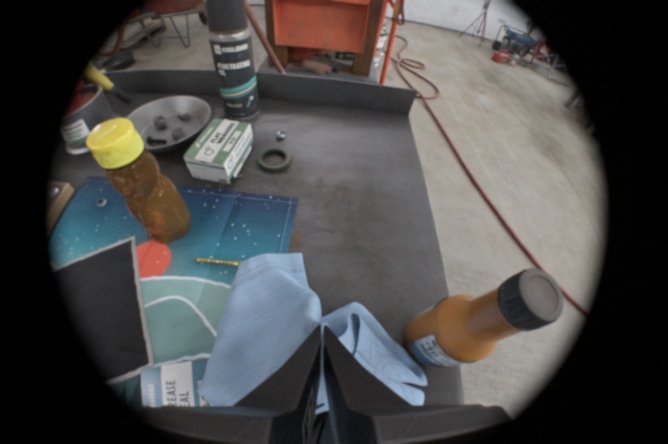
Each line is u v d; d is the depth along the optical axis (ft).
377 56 8.299
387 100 1.542
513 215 4.917
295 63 4.040
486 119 7.218
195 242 0.932
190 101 1.344
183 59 8.172
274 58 2.917
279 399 0.196
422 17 13.332
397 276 0.924
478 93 8.318
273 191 1.124
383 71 4.644
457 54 10.774
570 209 5.215
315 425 0.627
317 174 1.212
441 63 9.706
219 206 1.042
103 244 0.884
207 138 1.106
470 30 13.497
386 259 0.963
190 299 0.803
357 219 1.068
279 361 0.459
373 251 0.980
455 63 9.940
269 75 1.461
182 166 1.174
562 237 4.675
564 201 5.359
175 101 1.342
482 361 3.201
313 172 1.218
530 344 3.348
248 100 1.350
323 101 1.584
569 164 6.365
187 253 0.902
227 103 1.346
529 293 0.373
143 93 1.571
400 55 9.718
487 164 5.854
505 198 5.198
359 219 1.069
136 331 0.715
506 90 8.899
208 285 0.838
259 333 0.737
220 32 1.036
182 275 0.850
